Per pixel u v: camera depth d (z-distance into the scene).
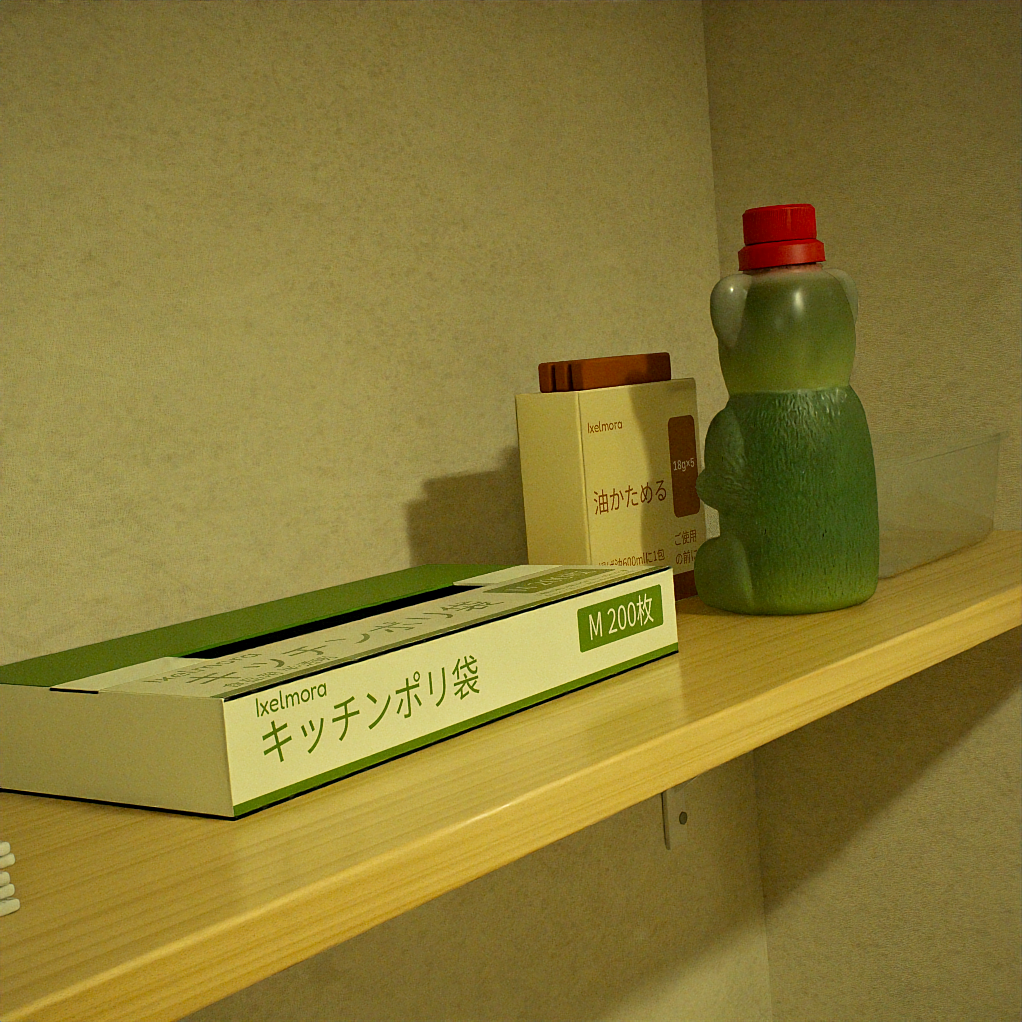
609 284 0.980
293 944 0.412
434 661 0.557
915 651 0.690
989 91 0.959
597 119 0.971
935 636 0.706
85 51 0.688
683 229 1.043
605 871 0.973
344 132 0.806
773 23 1.033
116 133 0.699
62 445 0.677
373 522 0.820
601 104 0.974
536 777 0.503
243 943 0.399
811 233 0.747
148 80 0.713
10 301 0.658
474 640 0.574
